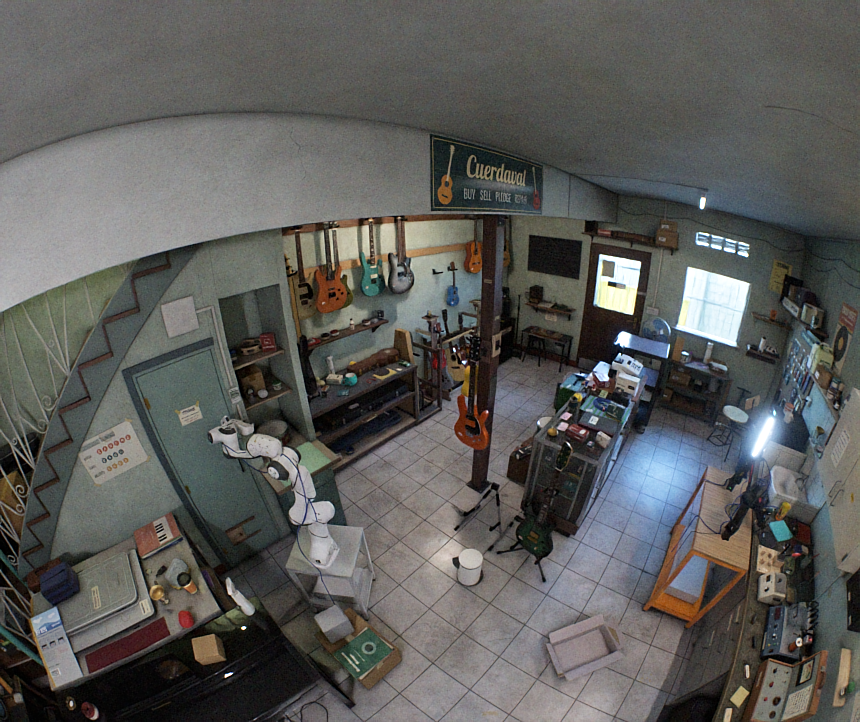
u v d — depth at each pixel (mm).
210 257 1643
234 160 869
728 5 155
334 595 1929
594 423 2522
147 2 158
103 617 822
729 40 242
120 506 1470
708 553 1407
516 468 3192
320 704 1355
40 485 992
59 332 1490
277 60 521
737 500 1699
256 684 939
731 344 3591
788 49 156
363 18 407
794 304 2297
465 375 2770
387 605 2091
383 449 3742
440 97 923
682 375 3992
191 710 710
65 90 230
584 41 447
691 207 3403
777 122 438
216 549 2086
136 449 1533
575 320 5240
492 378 2659
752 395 3529
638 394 2934
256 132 881
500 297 2423
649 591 1960
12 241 390
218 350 1844
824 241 1823
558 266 5101
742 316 3414
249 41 402
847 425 955
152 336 1500
